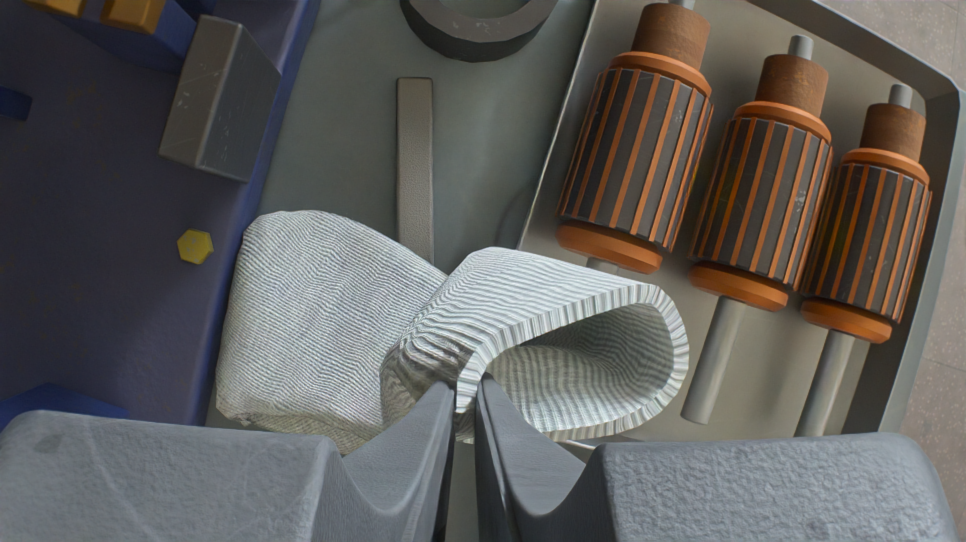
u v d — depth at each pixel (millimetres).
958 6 1301
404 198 294
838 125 332
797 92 283
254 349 273
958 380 1340
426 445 92
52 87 259
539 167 316
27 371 264
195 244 264
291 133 302
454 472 318
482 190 313
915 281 317
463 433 141
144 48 217
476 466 133
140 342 270
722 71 323
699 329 327
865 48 318
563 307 138
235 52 201
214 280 273
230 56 200
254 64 226
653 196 266
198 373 274
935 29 1295
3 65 256
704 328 328
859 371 337
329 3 301
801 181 273
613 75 276
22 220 261
